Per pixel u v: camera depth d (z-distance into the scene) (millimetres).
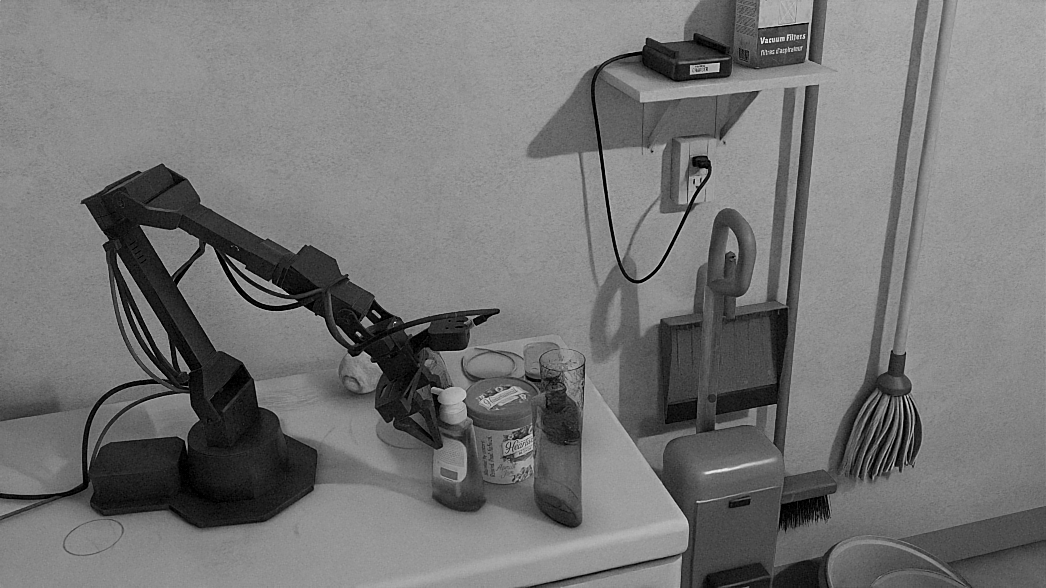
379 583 1202
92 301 1617
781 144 1845
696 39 1658
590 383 1614
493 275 1793
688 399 1944
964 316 2135
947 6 1748
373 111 1616
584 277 1846
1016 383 2258
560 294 1846
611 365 1941
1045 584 2362
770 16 1587
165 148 1552
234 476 1322
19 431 1533
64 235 1564
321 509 1334
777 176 1870
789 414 2113
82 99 1491
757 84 1558
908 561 2112
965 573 2405
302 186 1634
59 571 1237
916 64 1854
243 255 1218
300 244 1673
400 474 1400
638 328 1923
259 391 1620
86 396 1679
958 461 2309
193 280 1648
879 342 2100
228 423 1313
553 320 1865
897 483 2284
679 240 1869
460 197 1716
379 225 1697
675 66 1545
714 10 1704
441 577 1216
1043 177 2041
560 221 1786
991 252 2084
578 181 1764
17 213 1531
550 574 1258
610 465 1404
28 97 1470
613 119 1734
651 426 2027
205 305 1671
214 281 1659
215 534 1293
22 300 1586
